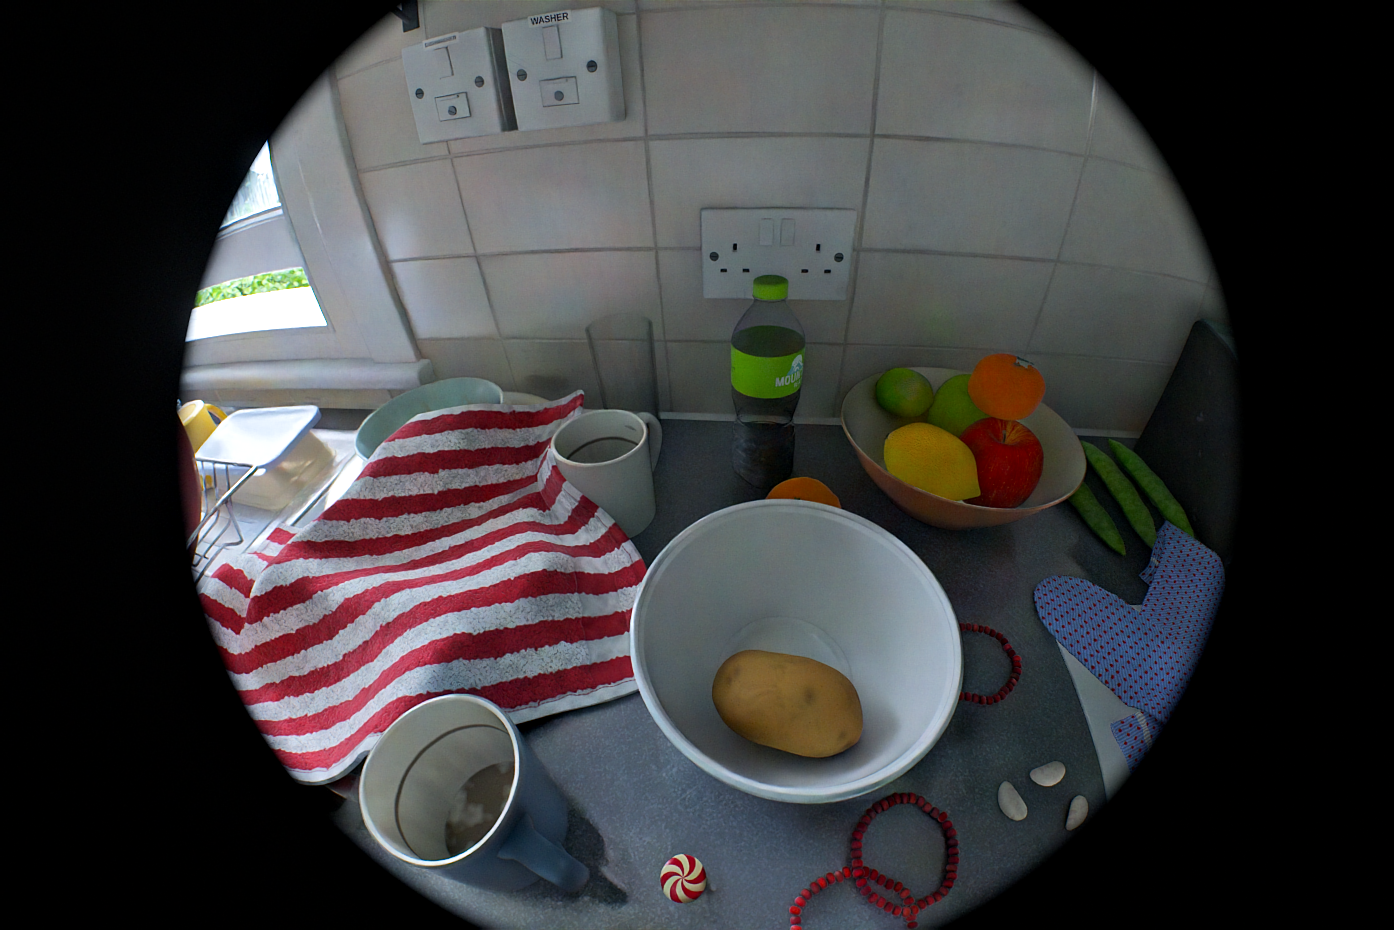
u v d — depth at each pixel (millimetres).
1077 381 490
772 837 240
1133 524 396
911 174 392
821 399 544
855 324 484
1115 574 366
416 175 433
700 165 409
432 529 386
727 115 381
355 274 492
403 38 351
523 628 310
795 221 422
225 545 395
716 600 339
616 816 251
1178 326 432
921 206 408
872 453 473
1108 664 296
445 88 348
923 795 252
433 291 510
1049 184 378
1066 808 231
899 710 262
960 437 393
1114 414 508
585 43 324
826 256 437
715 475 490
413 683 256
